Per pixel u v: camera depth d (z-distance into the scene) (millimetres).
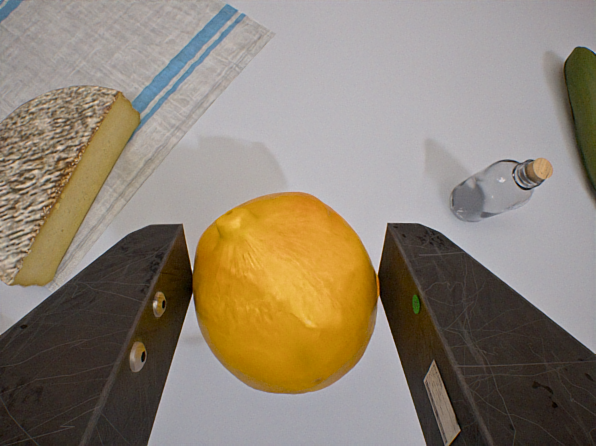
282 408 272
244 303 84
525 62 342
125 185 302
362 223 303
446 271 82
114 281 78
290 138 316
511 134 325
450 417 59
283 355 84
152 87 321
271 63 331
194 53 329
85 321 67
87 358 59
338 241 94
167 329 85
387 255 101
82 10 337
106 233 294
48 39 329
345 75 331
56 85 319
